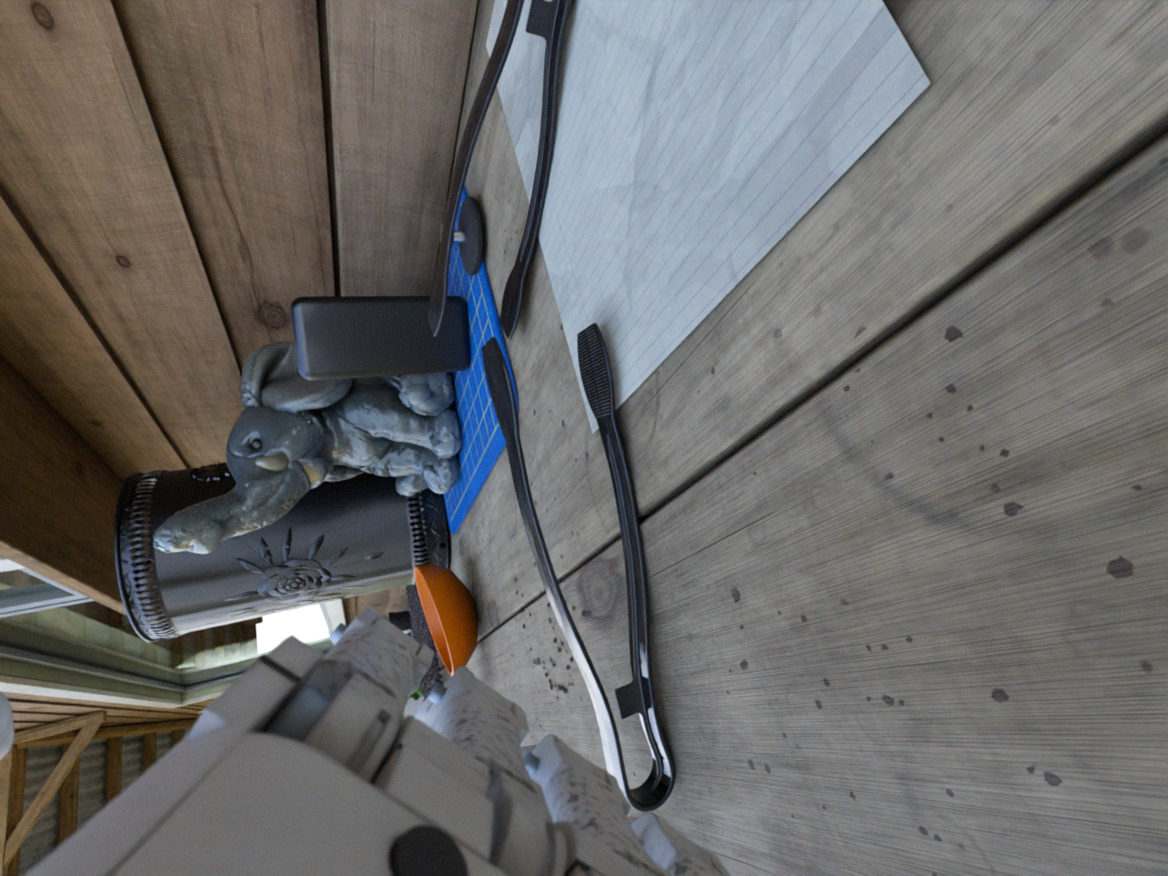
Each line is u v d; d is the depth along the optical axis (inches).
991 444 4.87
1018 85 4.40
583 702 14.47
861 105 5.57
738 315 7.59
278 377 22.73
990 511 4.94
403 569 28.83
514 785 2.49
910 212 5.30
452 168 20.43
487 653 24.26
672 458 9.45
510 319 15.00
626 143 9.57
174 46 16.20
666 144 8.55
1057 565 4.52
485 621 23.93
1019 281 4.54
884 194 5.51
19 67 15.58
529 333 15.08
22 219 19.58
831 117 5.90
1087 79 4.02
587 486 12.74
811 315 6.48
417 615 40.48
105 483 34.14
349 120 17.66
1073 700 4.52
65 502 28.79
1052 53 4.19
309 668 2.03
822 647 6.89
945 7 4.82
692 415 8.80
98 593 31.62
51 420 28.38
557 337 13.36
